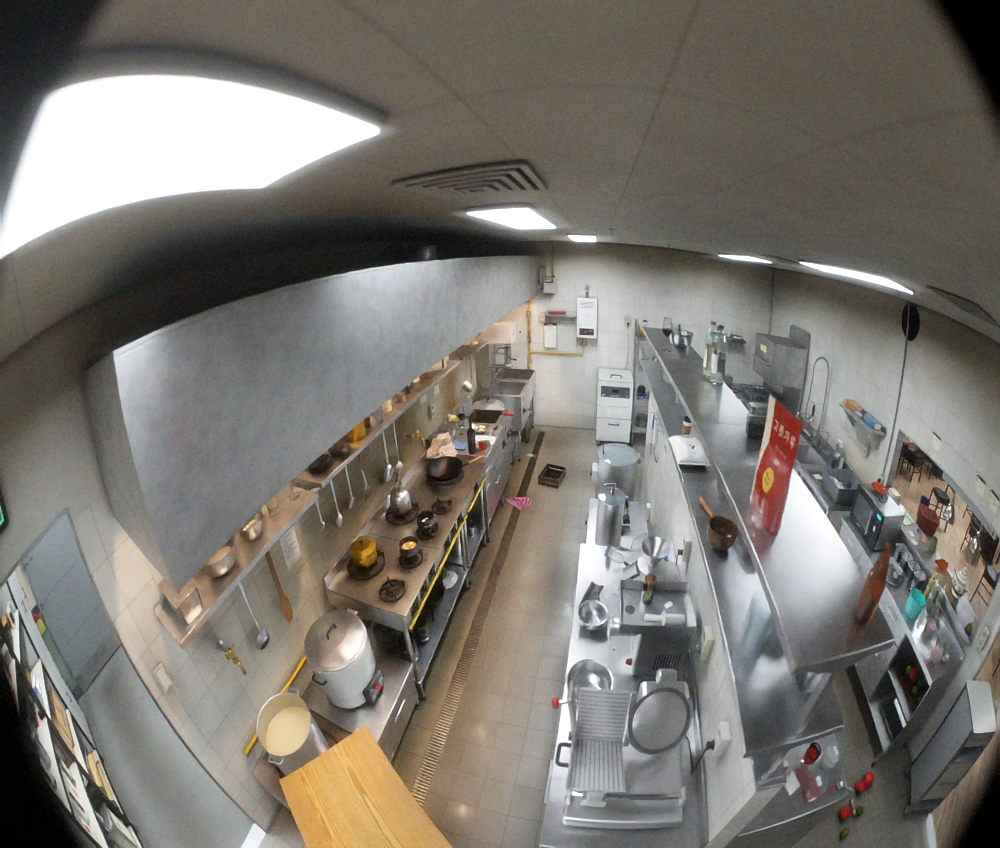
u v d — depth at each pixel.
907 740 0.973
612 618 1.703
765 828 0.806
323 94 0.304
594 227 2.831
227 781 1.102
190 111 0.170
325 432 1.220
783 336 4.669
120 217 0.274
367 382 1.478
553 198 1.437
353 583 2.287
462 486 3.350
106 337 0.669
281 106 0.267
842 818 0.961
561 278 5.786
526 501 4.673
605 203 1.502
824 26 0.116
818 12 0.106
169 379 0.560
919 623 1.183
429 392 3.982
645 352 5.848
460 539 3.250
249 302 0.809
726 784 0.903
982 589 1.355
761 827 0.818
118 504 0.638
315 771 1.040
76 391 0.527
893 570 1.638
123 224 0.305
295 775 0.995
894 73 0.092
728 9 0.168
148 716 1.428
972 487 0.915
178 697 0.946
